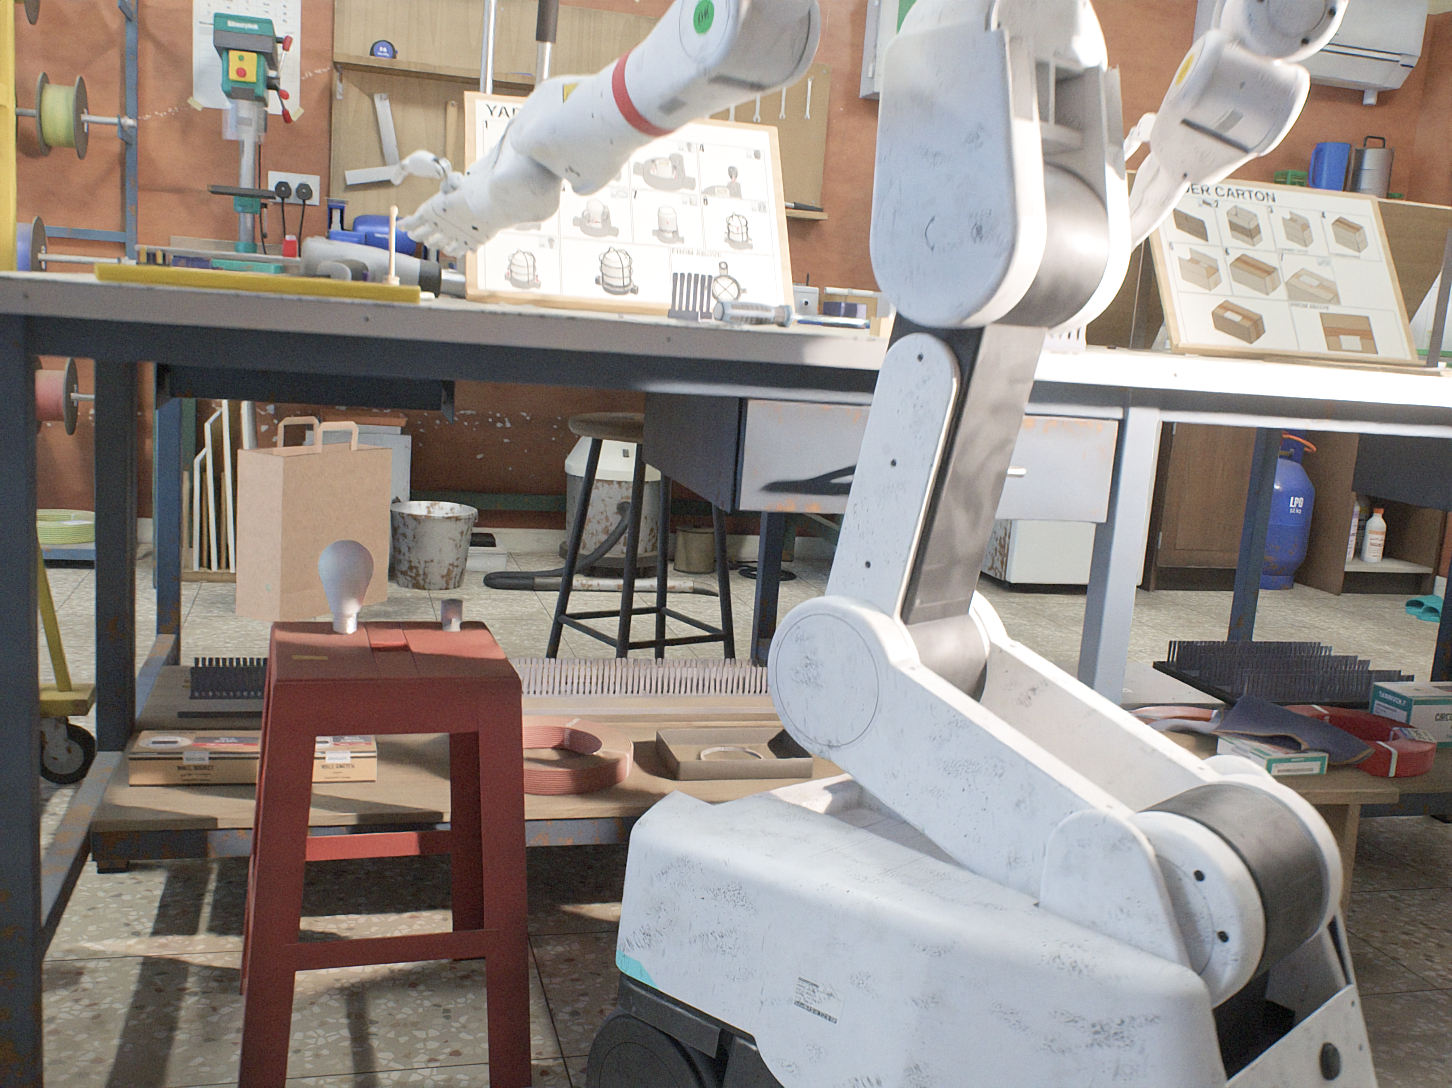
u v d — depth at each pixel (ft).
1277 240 7.163
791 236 14.951
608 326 4.246
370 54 13.086
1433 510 16.218
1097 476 4.983
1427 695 7.600
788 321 5.236
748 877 3.808
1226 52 3.769
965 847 3.900
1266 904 3.451
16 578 4.081
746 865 3.828
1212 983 3.407
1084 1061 3.342
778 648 4.351
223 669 6.770
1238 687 8.267
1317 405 5.191
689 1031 3.937
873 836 4.056
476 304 5.530
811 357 4.439
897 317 4.120
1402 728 7.420
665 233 6.163
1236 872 3.409
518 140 4.429
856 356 4.479
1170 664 8.948
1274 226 7.191
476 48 13.644
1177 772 4.015
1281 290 7.052
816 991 3.664
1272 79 3.773
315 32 13.319
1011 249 3.670
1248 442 15.132
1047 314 4.003
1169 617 13.927
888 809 4.957
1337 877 3.767
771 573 9.146
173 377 6.731
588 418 8.254
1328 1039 3.738
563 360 4.405
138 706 6.807
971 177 3.733
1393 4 15.643
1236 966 3.363
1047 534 14.424
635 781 6.130
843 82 14.789
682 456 5.354
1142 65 15.671
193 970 5.449
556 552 14.879
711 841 3.931
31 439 4.067
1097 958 3.382
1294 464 15.887
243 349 4.144
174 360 4.098
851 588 4.270
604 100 4.117
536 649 10.790
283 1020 4.516
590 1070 4.363
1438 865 7.607
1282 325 6.973
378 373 4.261
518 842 4.698
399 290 4.156
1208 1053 3.294
